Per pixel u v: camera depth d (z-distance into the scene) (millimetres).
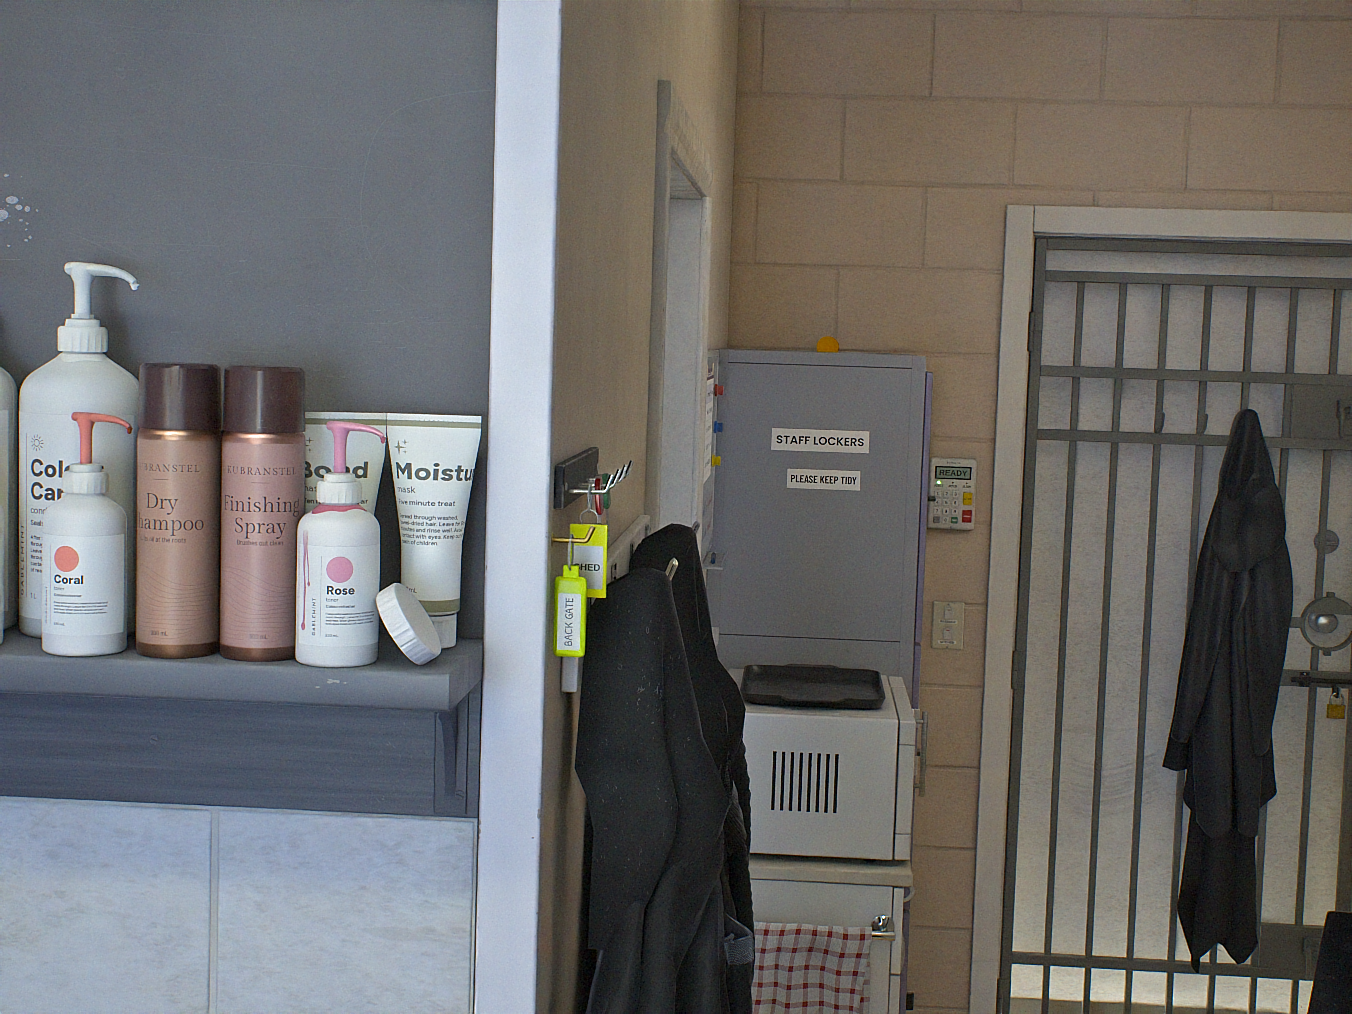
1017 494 4500
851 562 3896
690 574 1942
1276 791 4500
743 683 3585
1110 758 4639
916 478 3871
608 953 1550
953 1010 4635
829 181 4483
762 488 3895
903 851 3408
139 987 1467
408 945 1449
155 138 1416
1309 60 4384
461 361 1415
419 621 1309
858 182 4478
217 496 1316
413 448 1378
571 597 1434
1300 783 4613
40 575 1361
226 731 1434
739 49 4471
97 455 1356
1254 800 4465
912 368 3852
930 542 4540
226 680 1291
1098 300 4546
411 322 1415
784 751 3408
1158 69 4409
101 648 1306
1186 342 4540
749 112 4482
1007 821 4595
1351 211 4407
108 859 1460
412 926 1448
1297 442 4465
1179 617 4598
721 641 3929
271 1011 1461
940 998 4635
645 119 2104
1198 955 4554
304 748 1431
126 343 1431
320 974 1456
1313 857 4626
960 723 4573
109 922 1464
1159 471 4571
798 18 4455
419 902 1446
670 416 3274
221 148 1414
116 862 1459
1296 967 4573
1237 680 4450
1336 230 4397
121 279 1427
